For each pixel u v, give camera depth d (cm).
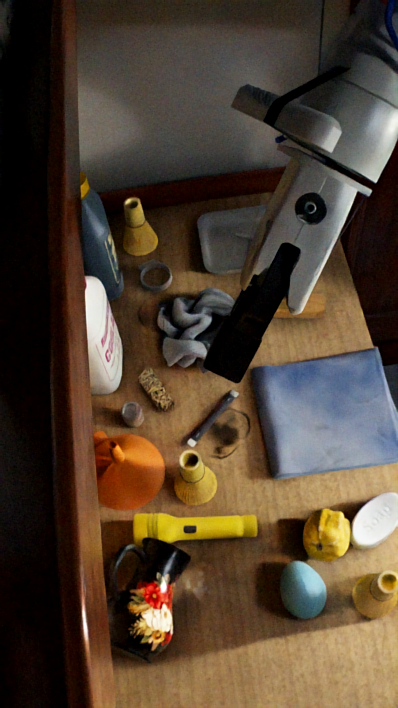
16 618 31.1
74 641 26.9
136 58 101.0
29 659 30.1
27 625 30.9
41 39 53.9
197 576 91.0
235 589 89.7
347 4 96.2
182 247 119.1
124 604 80.6
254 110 43.0
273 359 106.8
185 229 121.1
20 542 33.0
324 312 107.2
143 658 79.1
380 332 203.2
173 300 113.0
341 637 85.4
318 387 103.2
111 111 109.6
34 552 32.7
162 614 81.5
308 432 99.8
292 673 83.6
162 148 118.6
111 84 104.7
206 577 90.8
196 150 120.1
